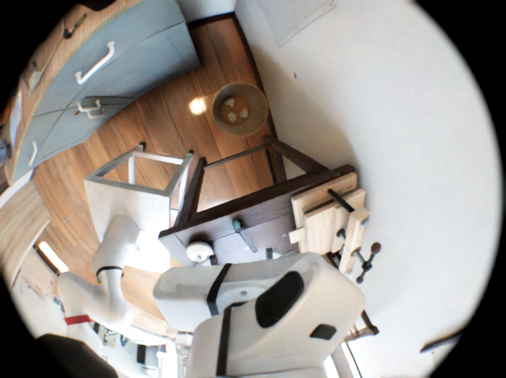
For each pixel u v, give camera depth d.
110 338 1.782
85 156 0.797
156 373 1.993
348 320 0.060
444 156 0.095
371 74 0.173
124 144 0.858
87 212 1.024
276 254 0.211
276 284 0.074
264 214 0.375
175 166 1.019
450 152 0.080
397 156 0.205
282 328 0.051
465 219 0.060
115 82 0.359
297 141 0.685
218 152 1.027
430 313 0.094
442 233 0.114
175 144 0.946
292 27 0.271
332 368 1.003
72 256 1.258
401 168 0.203
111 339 1.787
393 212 0.253
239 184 1.172
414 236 0.191
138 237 0.489
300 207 0.352
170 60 0.449
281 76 0.527
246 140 1.018
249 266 0.173
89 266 1.393
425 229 0.160
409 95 0.119
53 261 1.253
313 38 0.244
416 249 0.184
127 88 0.482
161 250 0.586
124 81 0.401
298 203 0.345
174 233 0.362
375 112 0.217
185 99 0.816
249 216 0.370
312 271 0.062
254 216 0.373
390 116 0.184
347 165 0.372
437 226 0.128
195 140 0.960
